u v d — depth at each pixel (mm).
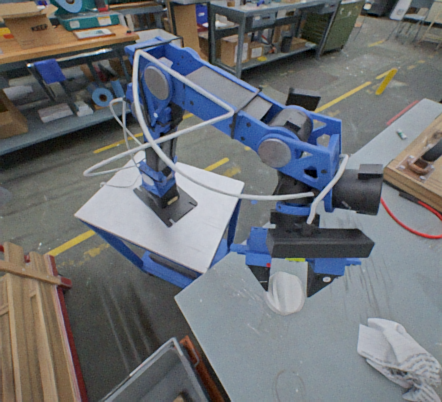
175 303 1138
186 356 509
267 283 324
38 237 1387
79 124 1866
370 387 328
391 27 5378
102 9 1805
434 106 932
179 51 275
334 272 286
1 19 1279
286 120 227
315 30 3567
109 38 1572
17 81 2980
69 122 1885
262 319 387
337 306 403
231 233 994
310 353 355
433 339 370
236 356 351
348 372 340
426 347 362
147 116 311
